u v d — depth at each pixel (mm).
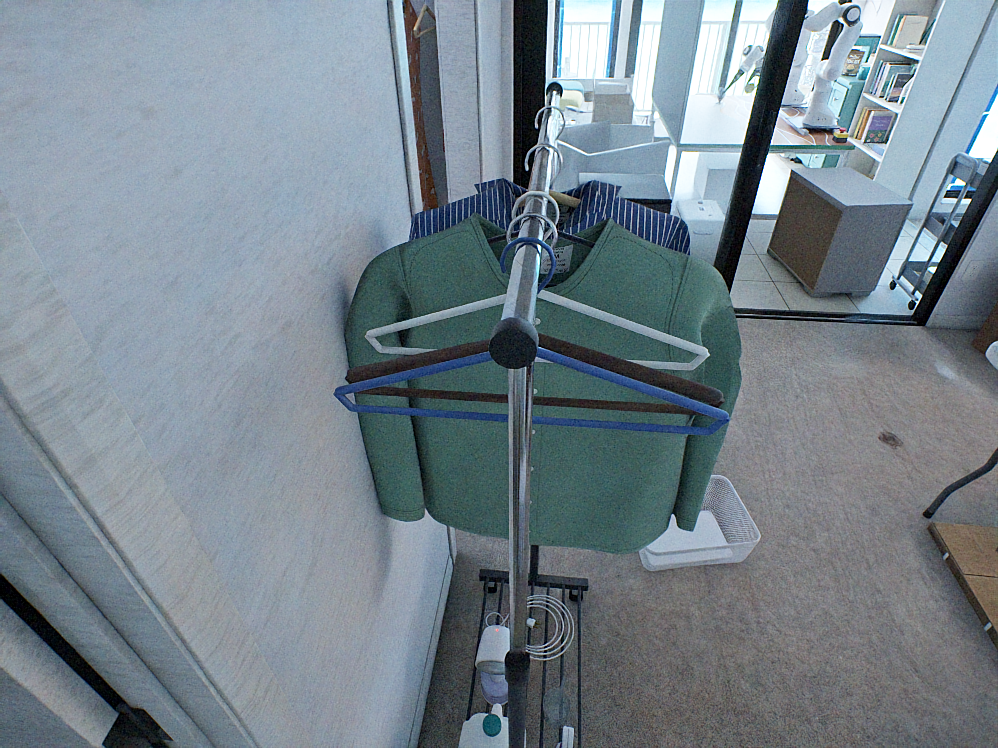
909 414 2579
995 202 2730
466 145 2085
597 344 818
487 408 924
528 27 2561
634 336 802
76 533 406
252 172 581
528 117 2796
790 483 2259
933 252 3130
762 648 1729
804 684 1643
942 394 2689
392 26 986
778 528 2085
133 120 418
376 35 926
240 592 604
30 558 415
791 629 1776
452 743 1535
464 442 986
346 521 915
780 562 1970
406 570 1339
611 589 1897
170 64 453
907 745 1514
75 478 376
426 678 1612
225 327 549
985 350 2934
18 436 345
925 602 1841
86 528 401
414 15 2422
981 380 2771
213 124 513
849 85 4593
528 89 2718
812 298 3441
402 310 869
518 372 445
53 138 354
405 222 1161
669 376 588
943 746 1510
